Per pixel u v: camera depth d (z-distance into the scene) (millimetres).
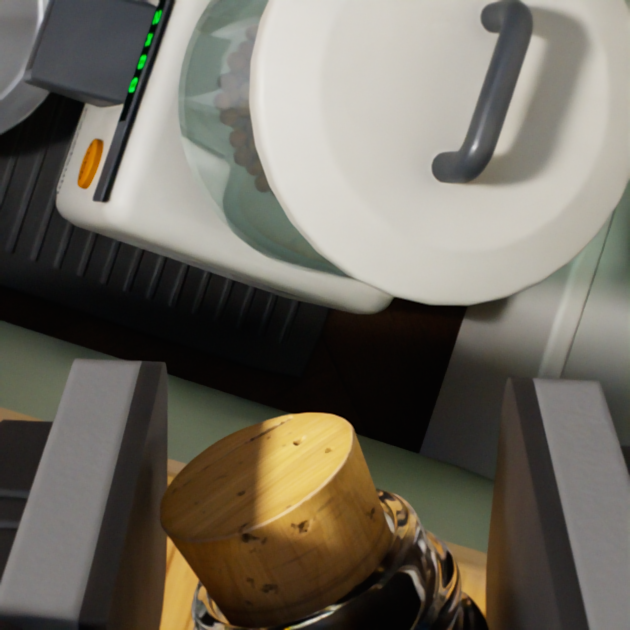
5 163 923
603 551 103
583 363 901
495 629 127
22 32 914
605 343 886
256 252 817
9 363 518
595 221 665
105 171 800
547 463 113
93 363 124
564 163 652
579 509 108
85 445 113
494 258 647
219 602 118
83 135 890
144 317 956
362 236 631
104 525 104
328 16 617
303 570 114
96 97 822
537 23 643
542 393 123
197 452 411
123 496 107
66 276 940
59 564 100
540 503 108
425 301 647
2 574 106
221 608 119
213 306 968
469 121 637
